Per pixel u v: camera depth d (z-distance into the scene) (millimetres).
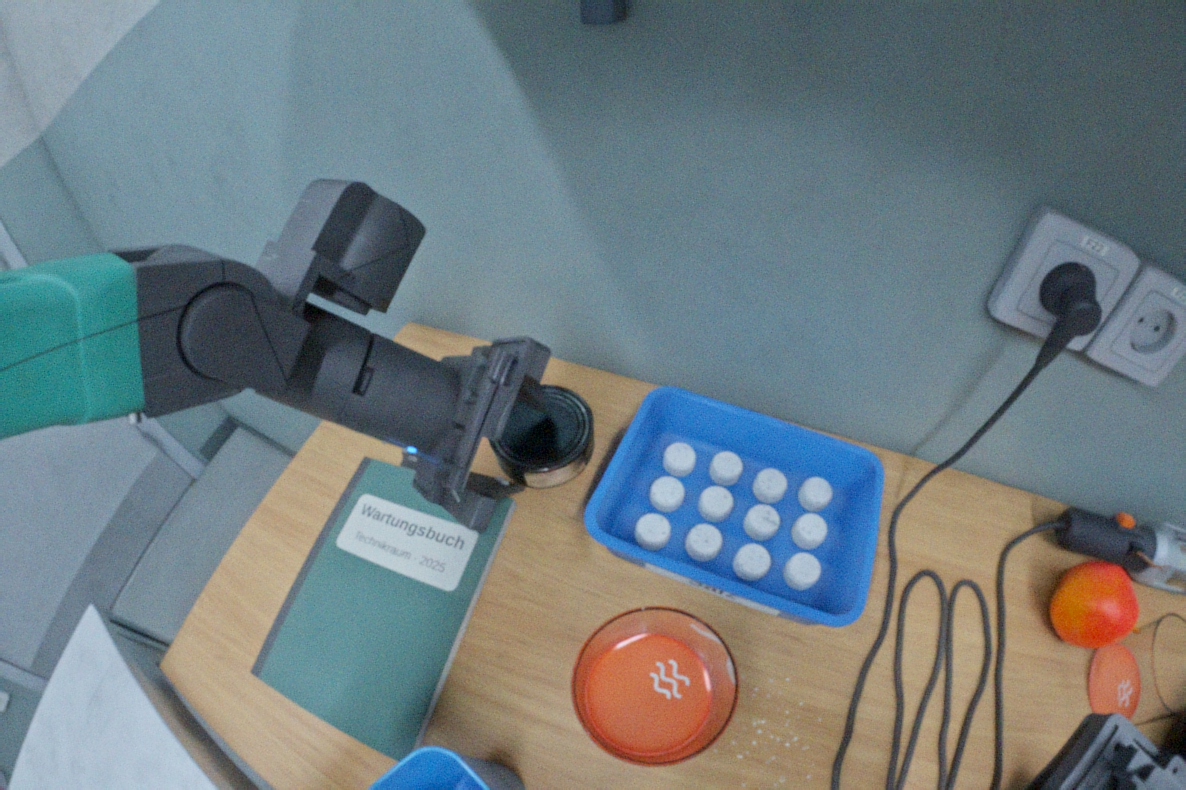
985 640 258
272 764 225
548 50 233
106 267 99
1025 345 246
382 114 303
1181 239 132
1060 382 248
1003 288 219
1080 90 124
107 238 769
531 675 279
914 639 272
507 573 325
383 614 294
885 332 295
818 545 322
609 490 315
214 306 134
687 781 231
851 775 220
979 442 324
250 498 1328
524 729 256
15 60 314
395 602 300
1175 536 217
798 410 388
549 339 443
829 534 327
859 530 294
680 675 274
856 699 248
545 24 219
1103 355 204
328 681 261
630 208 304
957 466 355
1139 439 234
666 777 234
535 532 346
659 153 265
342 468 386
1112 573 212
